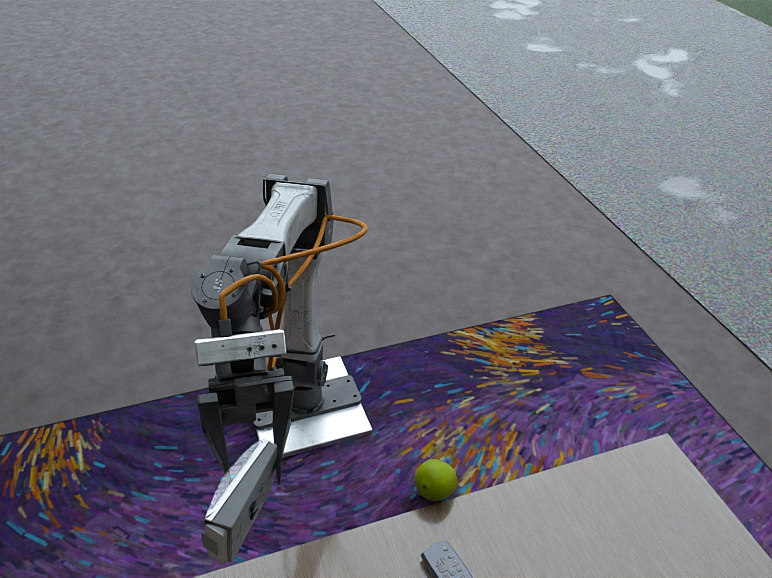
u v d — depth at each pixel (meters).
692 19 5.340
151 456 1.258
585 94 4.269
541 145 3.767
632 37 5.014
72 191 3.288
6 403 2.323
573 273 2.949
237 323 0.798
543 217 3.258
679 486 1.244
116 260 2.911
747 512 1.213
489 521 1.179
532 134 3.858
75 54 4.472
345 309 2.731
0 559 1.103
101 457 1.253
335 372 1.407
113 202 3.231
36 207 3.180
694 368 2.553
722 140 3.880
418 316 2.714
